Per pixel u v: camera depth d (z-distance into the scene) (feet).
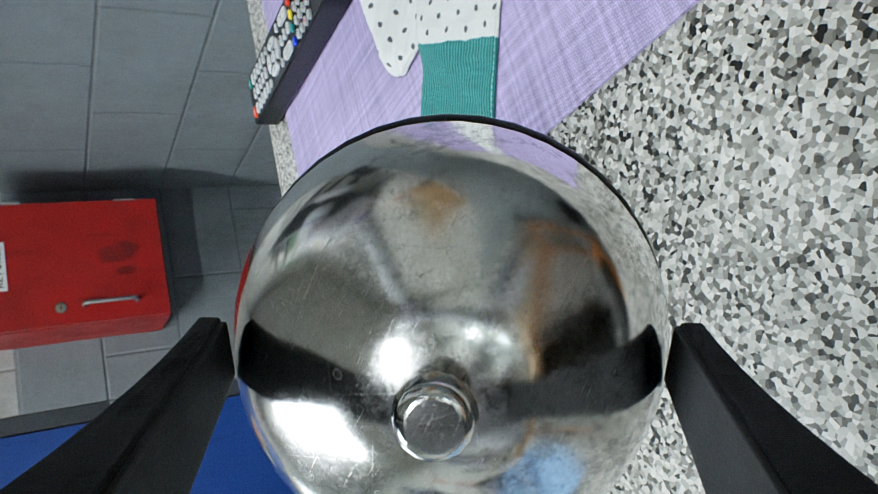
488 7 1.065
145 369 6.324
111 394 6.138
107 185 6.500
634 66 0.841
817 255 0.664
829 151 0.645
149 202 6.048
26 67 4.467
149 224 5.995
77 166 5.985
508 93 1.053
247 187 7.281
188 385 0.321
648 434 0.874
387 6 1.279
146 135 5.714
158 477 0.288
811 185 0.663
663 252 0.827
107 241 5.797
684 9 0.764
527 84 1.012
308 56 1.667
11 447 5.689
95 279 5.670
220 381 0.365
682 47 0.778
